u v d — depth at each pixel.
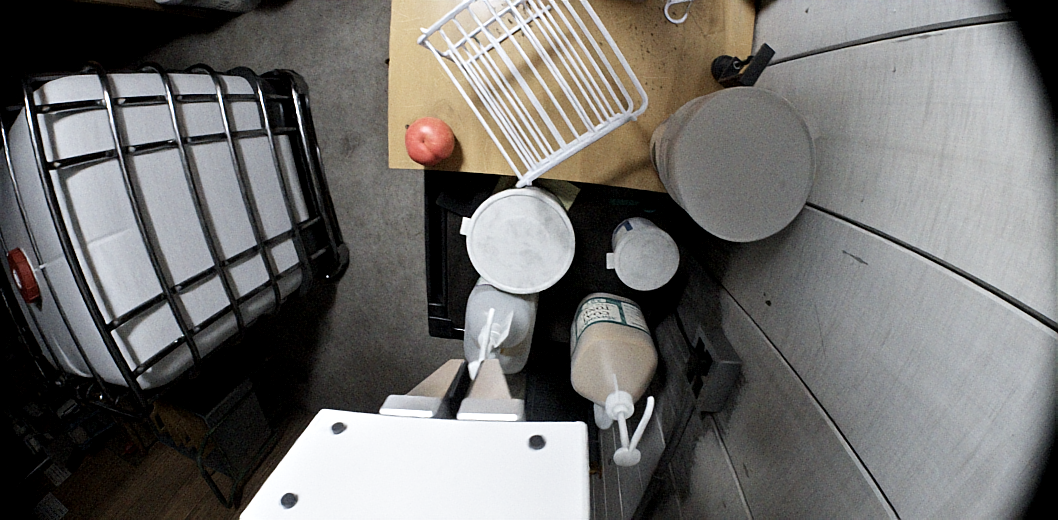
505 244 0.618
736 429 0.476
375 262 1.738
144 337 0.717
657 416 0.852
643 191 0.699
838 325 0.303
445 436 0.119
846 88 0.289
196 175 0.907
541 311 0.832
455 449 0.113
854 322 0.280
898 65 0.212
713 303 0.627
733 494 0.439
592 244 0.756
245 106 1.095
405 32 0.546
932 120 0.185
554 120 0.585
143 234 0.707
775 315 0.425
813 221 0.359
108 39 1.325
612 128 0.396
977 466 0.124
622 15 0.501
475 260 0.635
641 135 0.577
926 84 0.185
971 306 0.154
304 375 2.140
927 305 0.196
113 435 1.590
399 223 1.642
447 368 0.173
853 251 0.290
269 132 1.196
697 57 0.512
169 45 1.349
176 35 1.326
